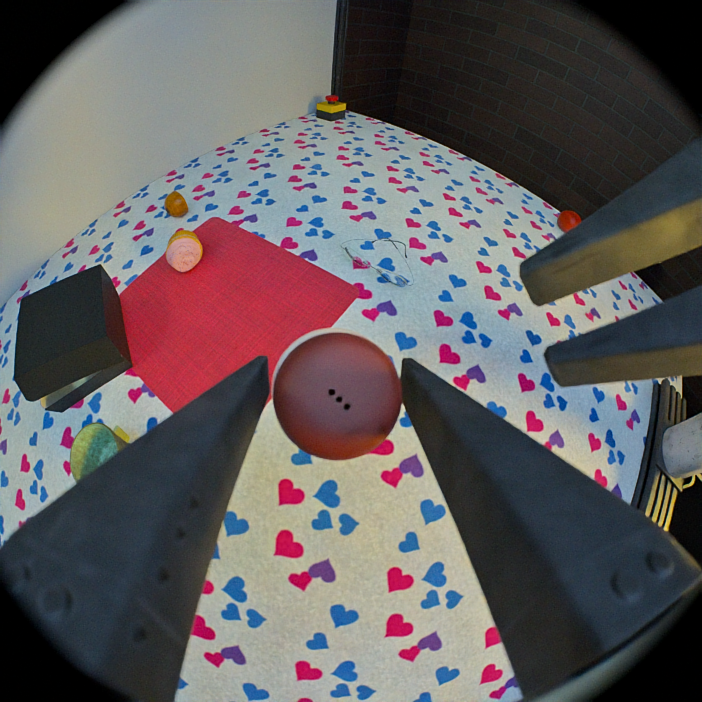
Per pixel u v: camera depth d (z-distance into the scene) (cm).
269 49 52.2
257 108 66.0
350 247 49.1
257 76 57.3
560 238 5.7
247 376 8.4
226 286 43.3
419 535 29.7
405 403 10.2
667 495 27.7
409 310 43.8
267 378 10.5
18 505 22.8
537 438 35.9
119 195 52.9
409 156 68.6
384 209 55.2
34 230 38.0
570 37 51.1
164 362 36.6
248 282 43.9
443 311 44.3
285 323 40.9
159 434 5.1
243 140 69.1
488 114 102.7
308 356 8.5
